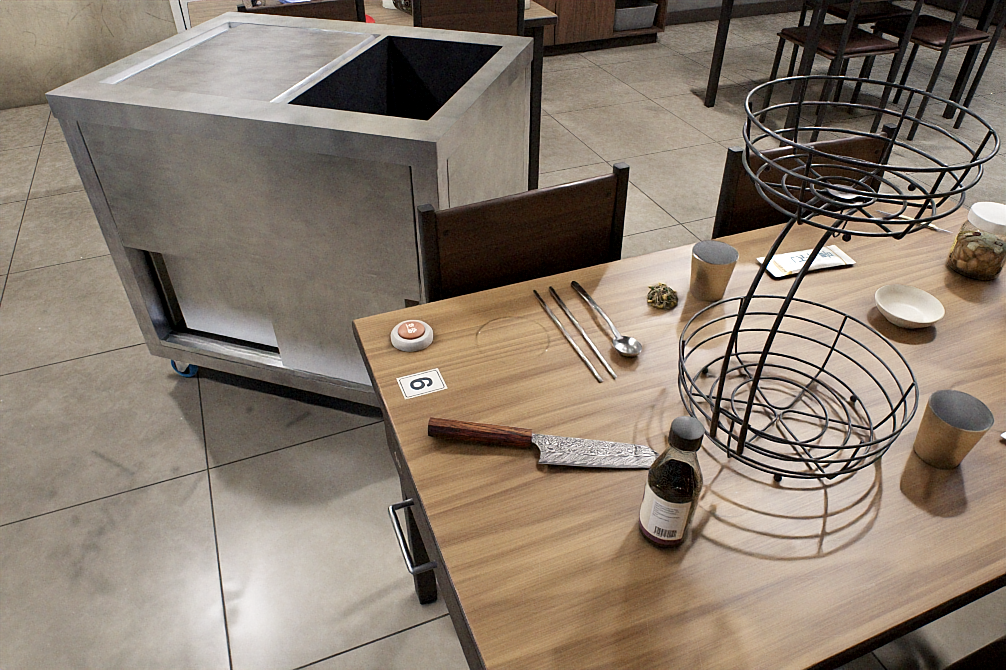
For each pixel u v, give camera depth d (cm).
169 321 195.7
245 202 150.5
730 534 77.9
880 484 83.4
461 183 146.9
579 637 68.6
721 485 83.3
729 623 69.7
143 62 165.3
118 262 174.8
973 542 77.0
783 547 76.6
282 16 194.5
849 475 84.5
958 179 66.0
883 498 81.8
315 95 152.8
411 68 183.9
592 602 71.5
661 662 66.6
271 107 141.3
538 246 119.6
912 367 99.9
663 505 71.7
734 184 127.4
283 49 171.7
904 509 80.5
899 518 79.5
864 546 76.7
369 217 143.2
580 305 111.2
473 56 177.1
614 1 424.0
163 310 188.6
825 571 74.3
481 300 112.2
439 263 112.9
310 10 209.4
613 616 70.3
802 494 82.3
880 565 74.8
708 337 105.1
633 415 92.4
